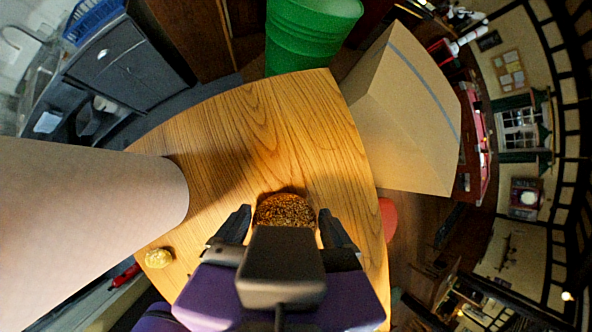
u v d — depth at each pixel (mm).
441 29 775
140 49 373
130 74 462
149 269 157
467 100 850
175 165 161
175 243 169
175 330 183
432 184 604
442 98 517
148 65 509
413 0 463
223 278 50
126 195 68
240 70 1105
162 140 156
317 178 210
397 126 442
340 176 218
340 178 218
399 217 1647
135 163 88
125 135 872
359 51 1362
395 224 657
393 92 416
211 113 171
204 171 175
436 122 495
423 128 465
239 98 177
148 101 787
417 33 964
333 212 219
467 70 1181
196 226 176
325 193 214
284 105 192
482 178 1047
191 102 1034
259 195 194
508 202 1302
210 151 175
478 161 972
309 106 200
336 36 520
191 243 175
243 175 187
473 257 1495
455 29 732
